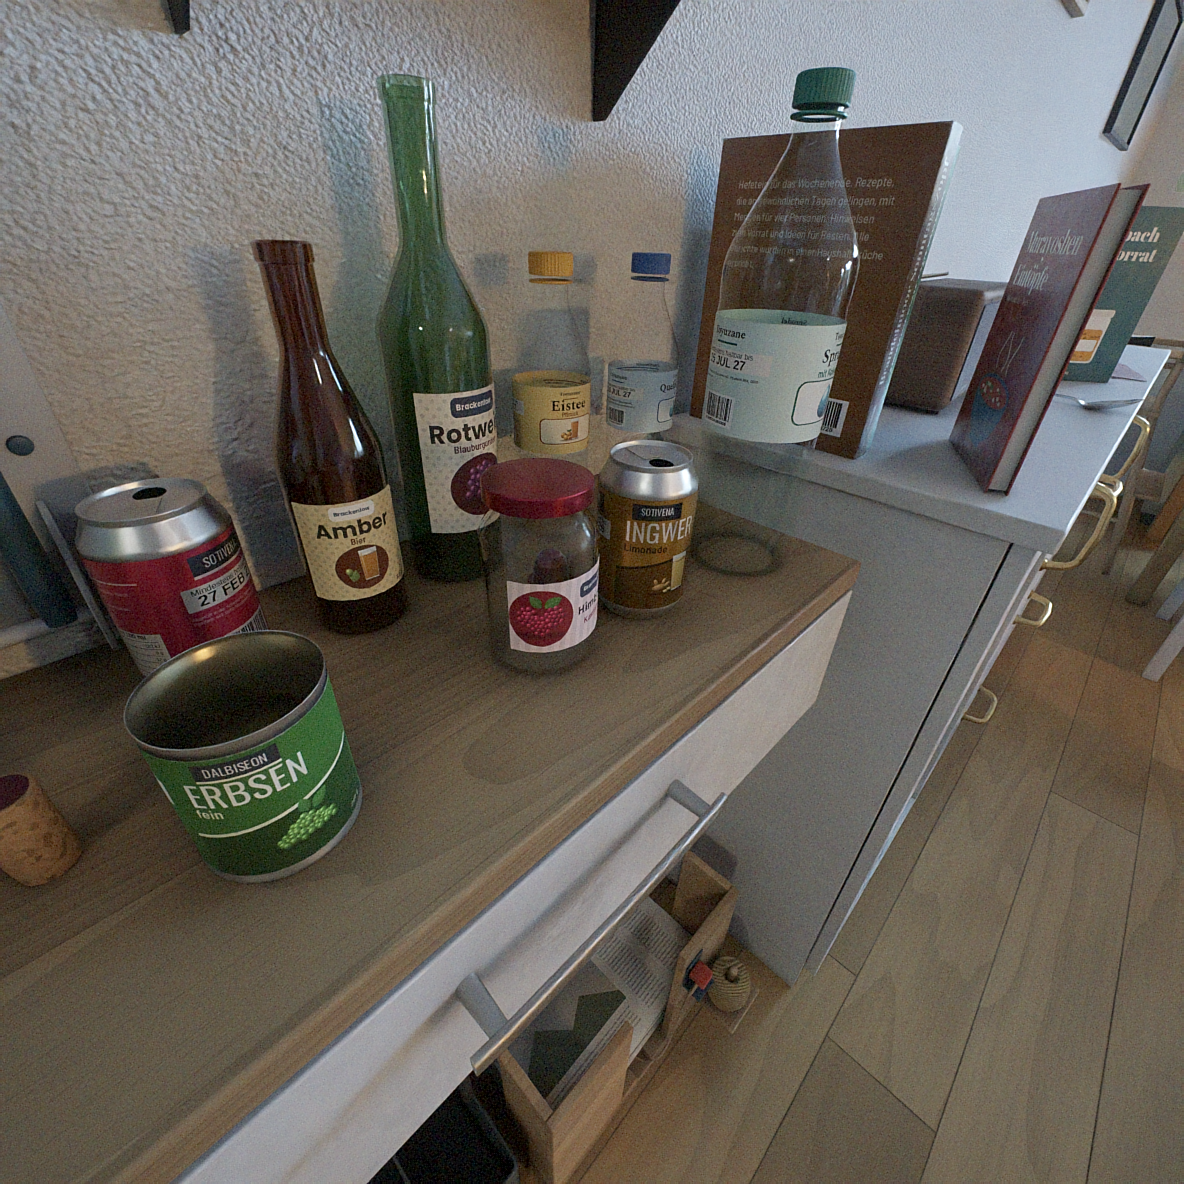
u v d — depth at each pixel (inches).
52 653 13.58
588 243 20.10
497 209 17.17
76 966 8.11
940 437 25.18
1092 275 16.03
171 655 11.58
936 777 50.87
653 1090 31.58
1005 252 58.04
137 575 10.55
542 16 15.86
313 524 13.01
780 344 14.21
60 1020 7.56
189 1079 7.09
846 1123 30.65
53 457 12.03
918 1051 33.51
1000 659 65.78
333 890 9.17
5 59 9.72
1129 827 47.08
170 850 9.65
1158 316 99.36
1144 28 62.46
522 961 11.87
